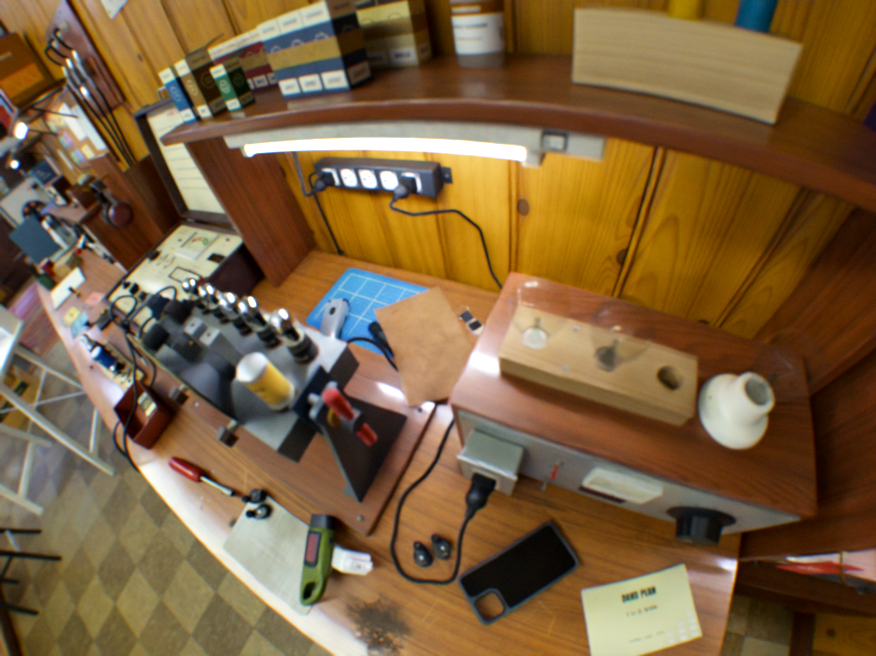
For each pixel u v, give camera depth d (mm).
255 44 384
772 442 257
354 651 342
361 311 704
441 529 436
